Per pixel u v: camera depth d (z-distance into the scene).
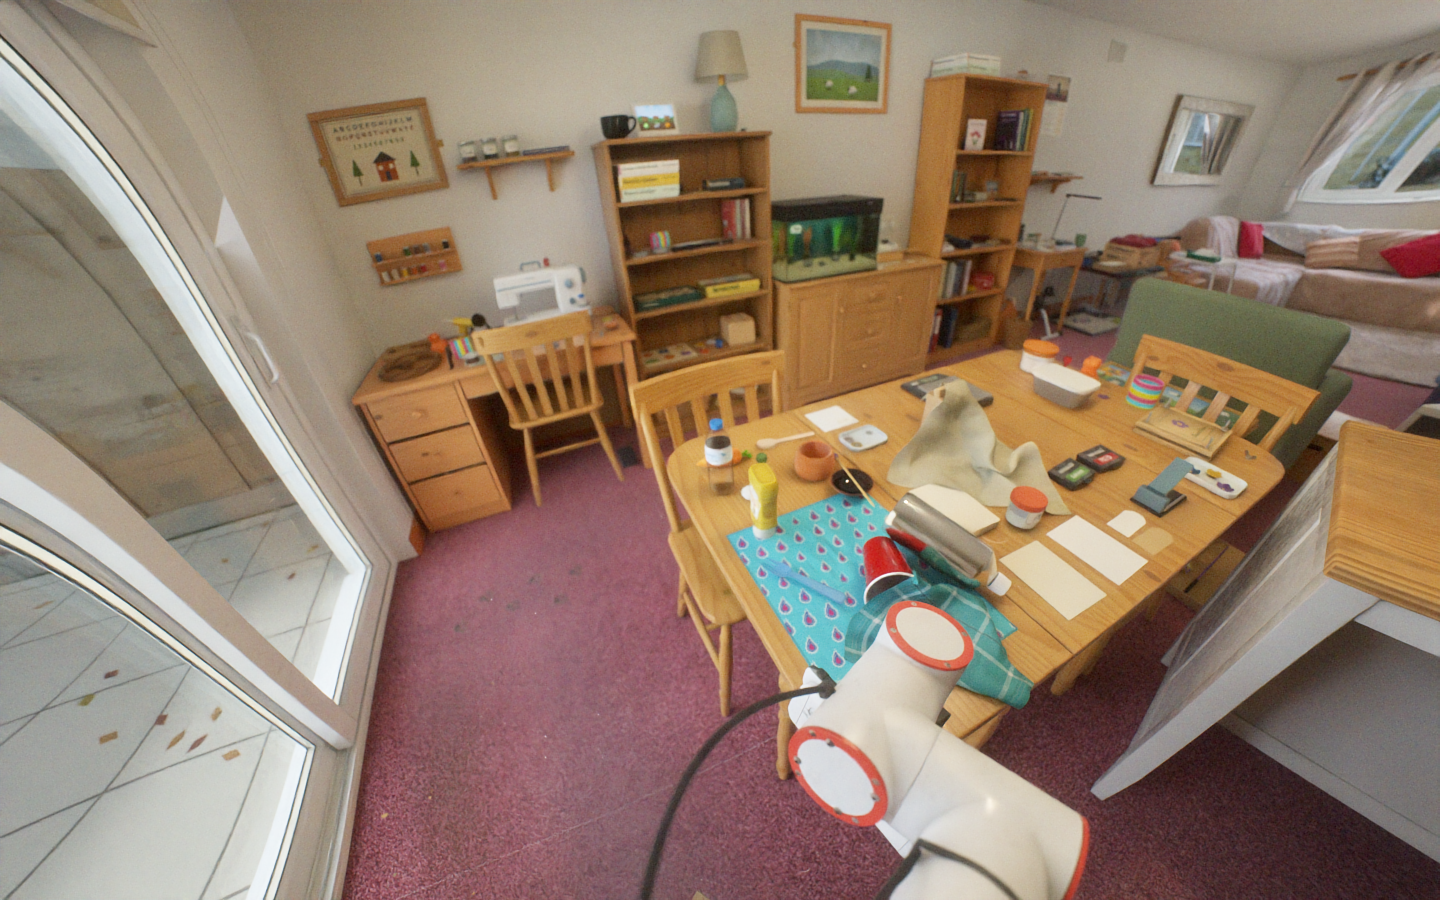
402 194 1.742
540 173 1.945
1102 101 3.053
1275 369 1.375
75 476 0.650
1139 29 2.836
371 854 0.971
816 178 2.494
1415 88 3.609
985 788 0.259
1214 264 3.358
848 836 1.000
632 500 2.134
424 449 1.810
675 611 1.599
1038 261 3.141
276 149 1.394
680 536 1.298
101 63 0.881
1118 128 3.260
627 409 2.640
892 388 1.348
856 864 0.949
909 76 2.394
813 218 2.189
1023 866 0.214
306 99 1.458
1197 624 1.104
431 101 1.639
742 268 2.555
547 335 1.692
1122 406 1.190
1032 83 2.377
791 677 0.630
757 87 2.125
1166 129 3.510
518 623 1.579
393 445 1.748
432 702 1.327
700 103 2.064
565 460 2.450
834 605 0.727
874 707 0.312
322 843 0.963
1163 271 3.732
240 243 1.138
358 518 1.635
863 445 1.101
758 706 0.283
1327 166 4.064
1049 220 3.439
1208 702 0.717
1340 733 0.773
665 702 1.320
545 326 1.673
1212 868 0.851
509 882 0.937
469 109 1.710
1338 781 0.796
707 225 2.352
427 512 1.947
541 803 1.089
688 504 0.964
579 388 1.940
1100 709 1.179
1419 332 3.320
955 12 2.295
